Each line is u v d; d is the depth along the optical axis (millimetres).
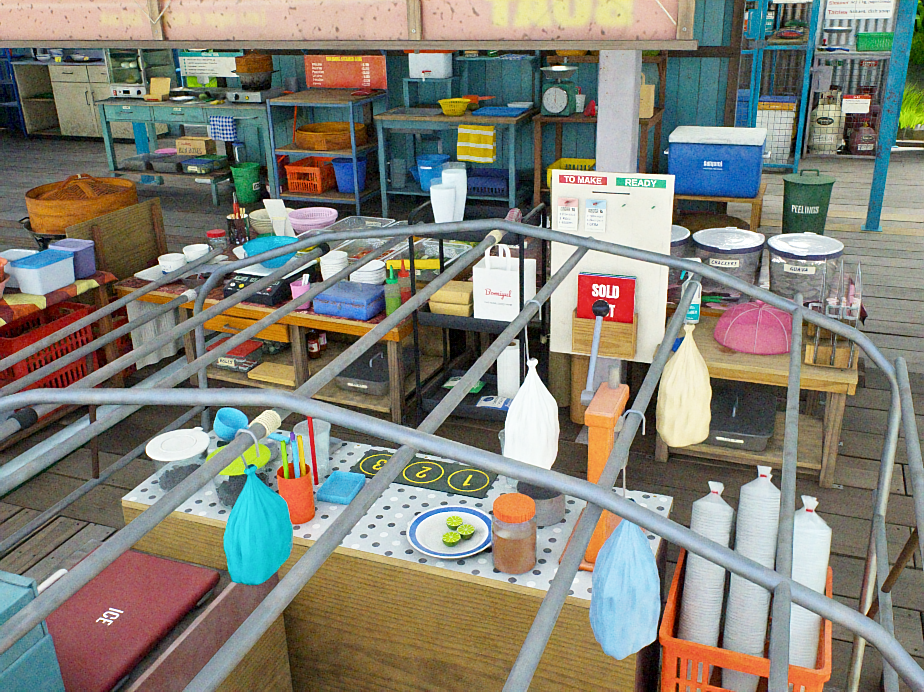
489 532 1971
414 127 6333
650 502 2096
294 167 6809
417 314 3577
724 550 1080
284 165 7199
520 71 6639
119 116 7242
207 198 7500
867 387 3867
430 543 1965
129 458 2275
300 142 6711
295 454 1999
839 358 2999
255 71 6814
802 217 5718
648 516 1097
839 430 3048
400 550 1951
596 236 3180
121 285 4002
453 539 1939
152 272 4145
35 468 1210
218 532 2097
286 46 2202
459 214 3360
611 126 3034
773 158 7773
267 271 3777
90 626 1777
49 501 3213
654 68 6291
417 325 3392
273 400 1240
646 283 3177
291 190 6907
